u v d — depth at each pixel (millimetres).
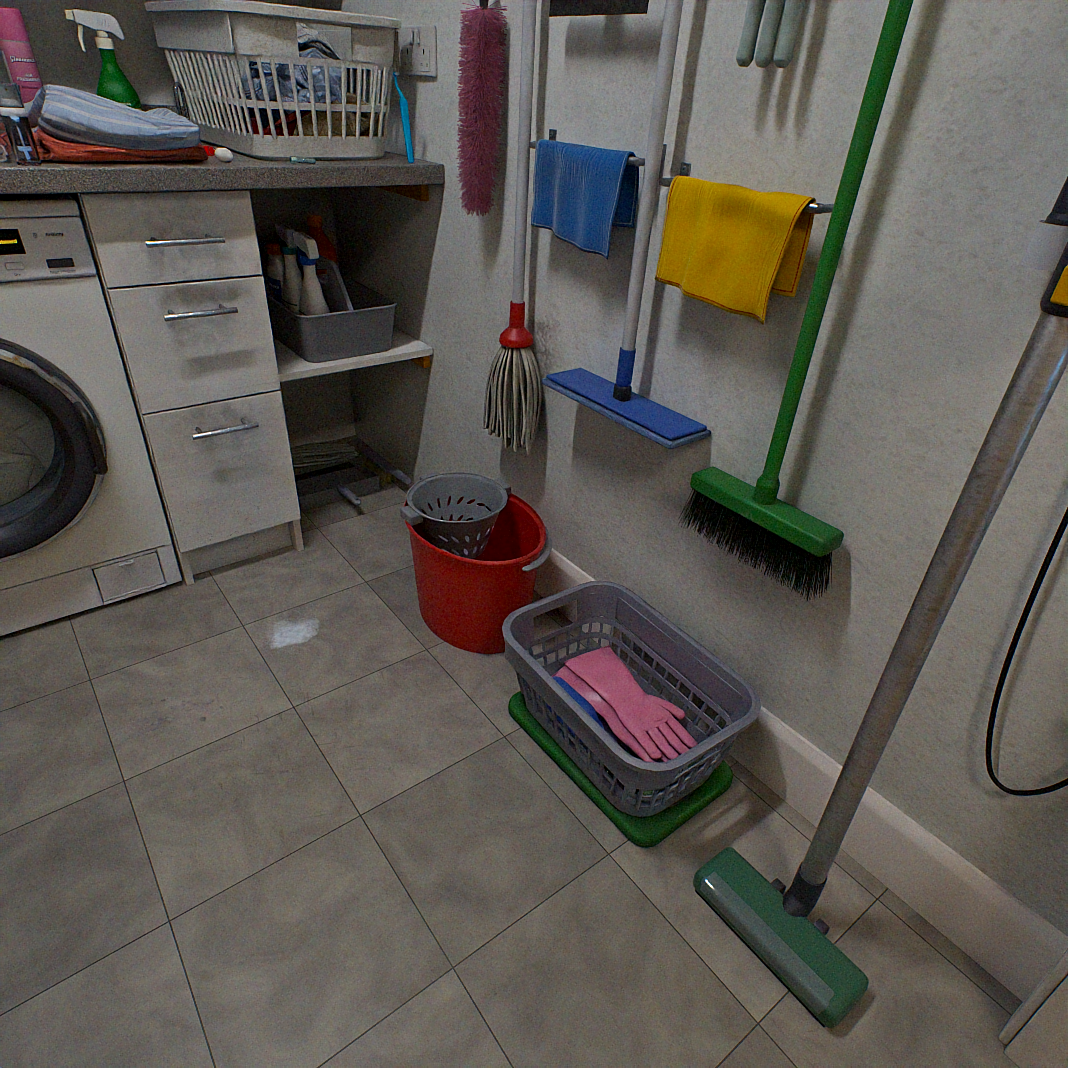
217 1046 930
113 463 1496
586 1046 947
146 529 1601
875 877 1170
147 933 1042
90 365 1390
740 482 1135
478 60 1289
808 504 1080
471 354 1718
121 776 1262
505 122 1376
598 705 1344
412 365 1981
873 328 924
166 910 1070
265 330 1537
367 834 1187
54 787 1239
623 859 1171
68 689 1427
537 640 1403
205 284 1427
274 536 1844
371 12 1632
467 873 1137
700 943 1065
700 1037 963
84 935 1037
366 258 2013
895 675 824
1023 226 769
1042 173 744
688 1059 941
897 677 823
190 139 1292
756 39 903
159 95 1734
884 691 842
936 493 922
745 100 975
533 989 1000
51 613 1565
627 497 1411
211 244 1401
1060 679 872
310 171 1416
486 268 1565
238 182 1350
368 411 2325
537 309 1464
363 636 1598
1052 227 705
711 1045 956
